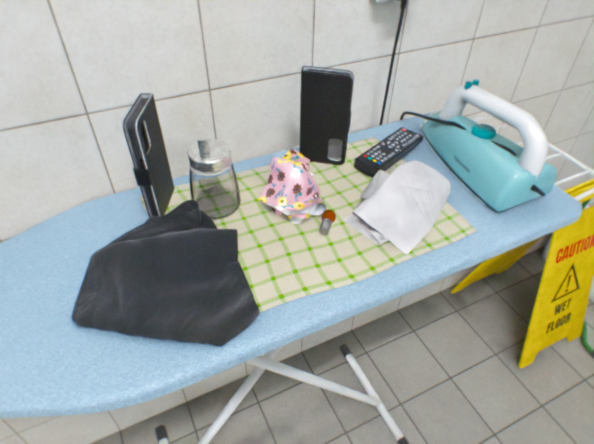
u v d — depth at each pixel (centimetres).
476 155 74.2
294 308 57.8
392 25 85.1
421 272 62.9
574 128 140.3
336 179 78.2
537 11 100.3
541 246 189.8
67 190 76.1
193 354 52.6
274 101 83.8
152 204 67.0
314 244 66.3
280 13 73.6
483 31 96.7
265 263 63.3
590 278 143.6
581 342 156.3
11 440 111.1
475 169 74.0
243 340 54.1
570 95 127.6
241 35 72.9
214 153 64.4
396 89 95.8
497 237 68.4
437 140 83.5
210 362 52.1
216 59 73.5
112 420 125.7
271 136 88.6
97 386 49.4
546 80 118.0
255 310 54.7
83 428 121.8
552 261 129.1
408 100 99.5
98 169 76.3
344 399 139.2
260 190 75.5
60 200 76.7
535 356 149.0
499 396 141.0
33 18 58.8
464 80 103.7
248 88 79.6
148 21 65.3
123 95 70.4
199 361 51.9
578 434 132.9
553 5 101.5
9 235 76.5
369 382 141.7
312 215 71.1
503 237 68.5
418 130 91.2
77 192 77.2
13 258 63.1
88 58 64.8
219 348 53.3
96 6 61.1
